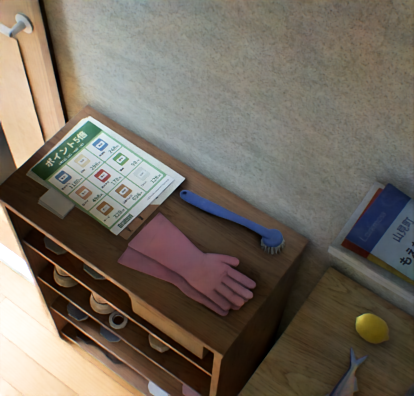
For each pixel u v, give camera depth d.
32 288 2.257
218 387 1.486
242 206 1.456
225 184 1.473
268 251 1.387
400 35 0.904
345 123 1.098
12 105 1.905
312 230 1.389
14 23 1.568
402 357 1.332
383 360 1.328
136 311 1.513
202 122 1.356
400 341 1.350
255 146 1.302
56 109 1.699
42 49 1.522
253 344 1.589
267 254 1.394
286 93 1.136
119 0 1.236
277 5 1.005
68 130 1.554
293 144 1.224
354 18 0.933
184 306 1.326
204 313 1.319
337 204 1.271
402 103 0.990
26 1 1.464
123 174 1.481
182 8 1.144
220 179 1.471
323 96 1.085
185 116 1.379
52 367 2.110
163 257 1.367
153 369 1.864
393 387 1.298
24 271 2.050
